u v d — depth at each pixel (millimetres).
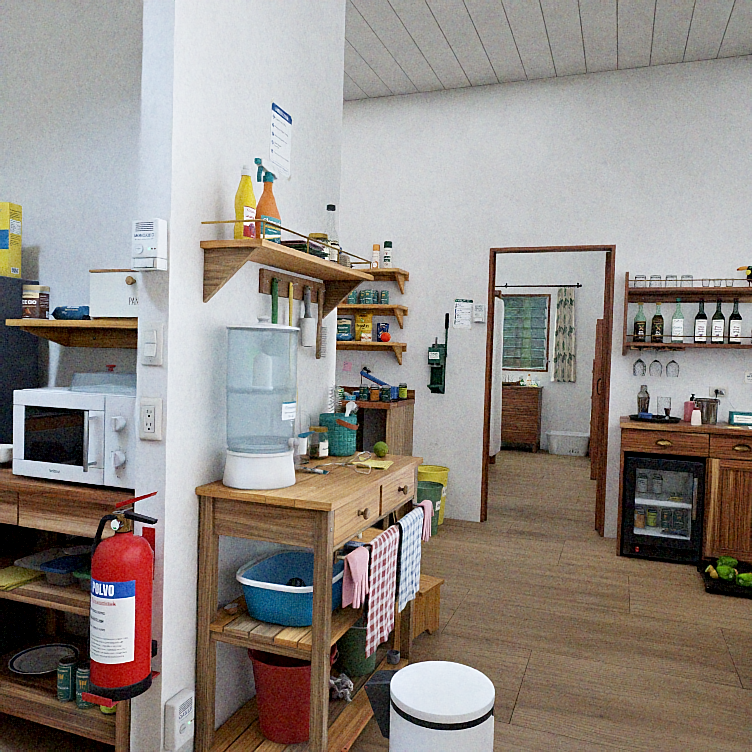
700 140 4328
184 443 1785
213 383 1902
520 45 4187
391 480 2182
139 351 1738
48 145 2484
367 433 5196
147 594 1633
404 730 1544
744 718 2302
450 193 4922
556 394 8755
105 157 2391
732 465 3897
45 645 2324
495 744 2104
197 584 1867
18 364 2357
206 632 1849
